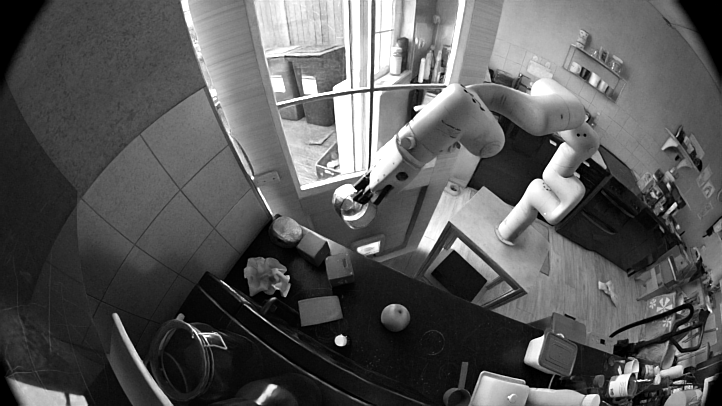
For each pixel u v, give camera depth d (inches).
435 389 16.22
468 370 16.99
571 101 9.95
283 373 9.34
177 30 7.13
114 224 8.77
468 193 77.35
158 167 11.19
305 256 23.00
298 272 23.37
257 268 22.48
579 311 48.00
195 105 11.89
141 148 9.29
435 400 15.55
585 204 49.67
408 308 21.11
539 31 34.97
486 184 71.33
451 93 9.87
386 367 17.78
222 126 15.23
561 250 62.21
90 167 6.05
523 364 16.38
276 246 25.18
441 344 18.81
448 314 20.54
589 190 46.43
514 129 50.62
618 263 53.75
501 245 30.95
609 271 54.38
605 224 46.88
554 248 62.89
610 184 37.63
